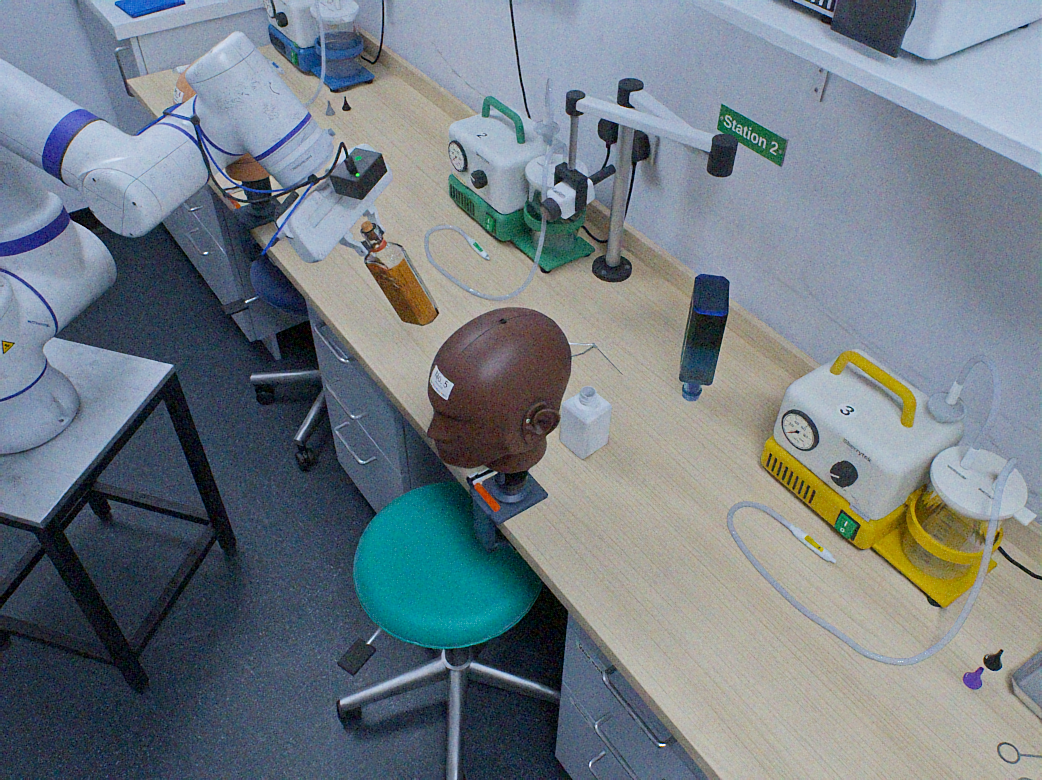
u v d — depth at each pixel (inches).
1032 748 43.80
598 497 54.41
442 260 71.21
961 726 44.53
